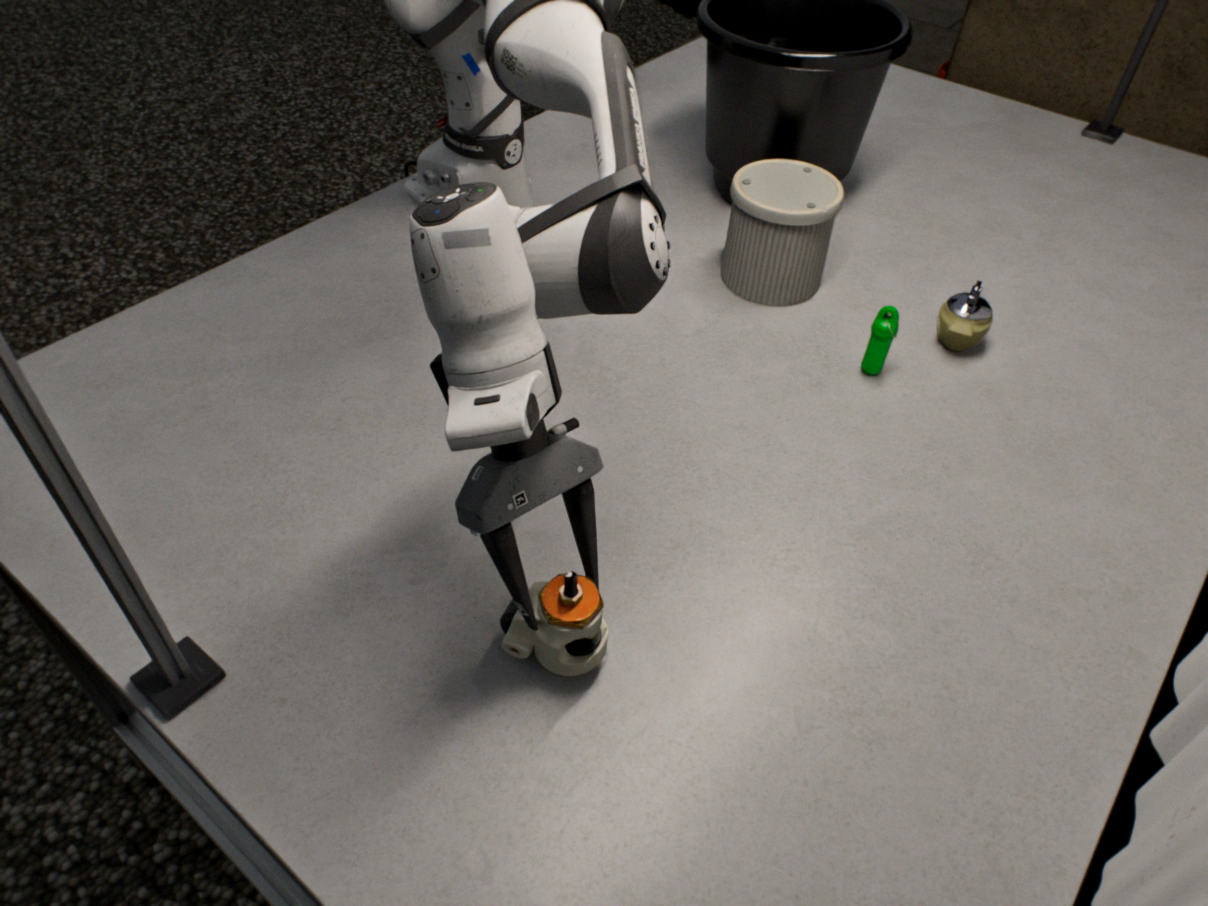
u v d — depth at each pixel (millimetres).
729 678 851
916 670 865
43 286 2764
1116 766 803
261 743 789
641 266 703
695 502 1010
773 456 1068
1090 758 807
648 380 1159
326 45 4181
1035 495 1037
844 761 796
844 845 744
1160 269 1390
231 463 1028
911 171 1592
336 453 1045
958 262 1386
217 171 3308
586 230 701
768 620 900
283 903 1329
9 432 1051
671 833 746
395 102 3779
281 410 1094
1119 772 799
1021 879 730
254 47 4131
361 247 1357
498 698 828
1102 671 872
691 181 1540
